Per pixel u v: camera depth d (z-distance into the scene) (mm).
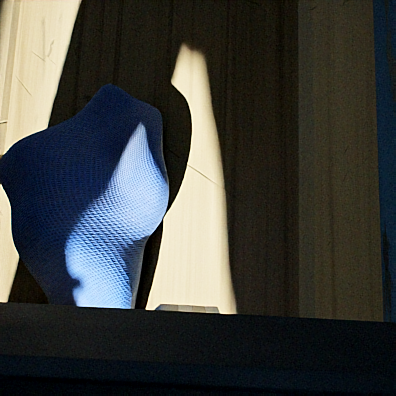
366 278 237
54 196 273
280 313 227
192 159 276
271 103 250
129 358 105
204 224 263
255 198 246
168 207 281
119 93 302
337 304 227
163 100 298
